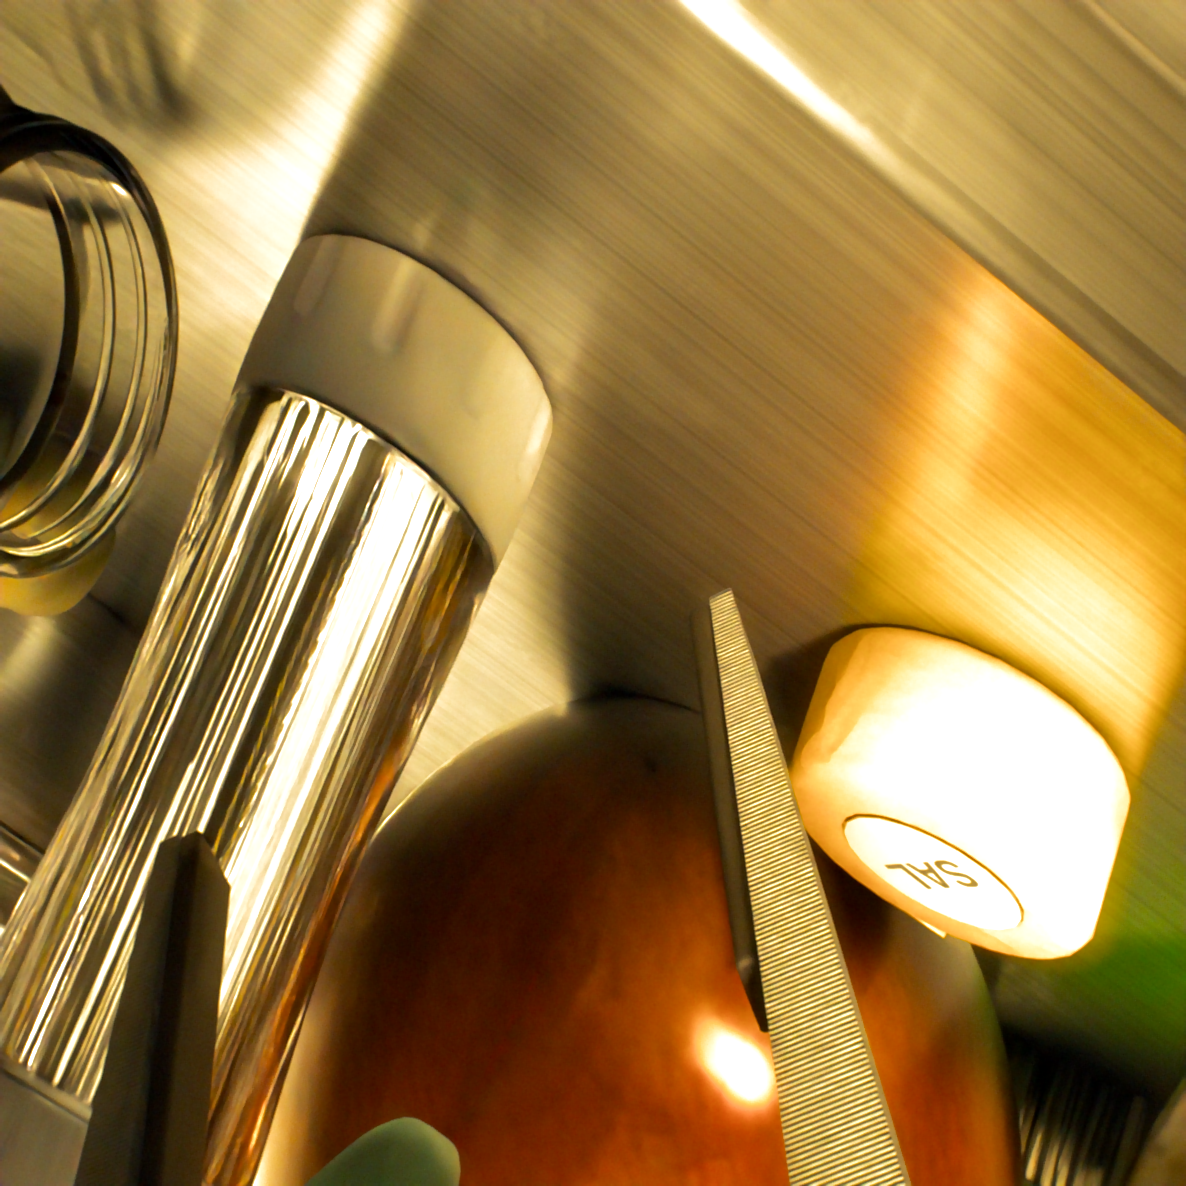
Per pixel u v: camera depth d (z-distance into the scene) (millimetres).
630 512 413
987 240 279
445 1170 294
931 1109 439
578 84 296
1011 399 306
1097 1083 575
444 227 353
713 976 426
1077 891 378
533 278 352
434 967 440
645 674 488
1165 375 286
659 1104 415
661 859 441
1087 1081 568
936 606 377
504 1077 422
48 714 664
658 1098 415
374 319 363
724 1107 416
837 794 392
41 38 372
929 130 277
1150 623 341
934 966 459
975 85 281
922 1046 443
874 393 325
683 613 443
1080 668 368
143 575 651
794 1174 118
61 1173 322
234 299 427
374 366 360
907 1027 442
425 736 637
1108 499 315
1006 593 358
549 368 378
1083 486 316
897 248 289
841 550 378
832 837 415
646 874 438
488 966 433
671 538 413
